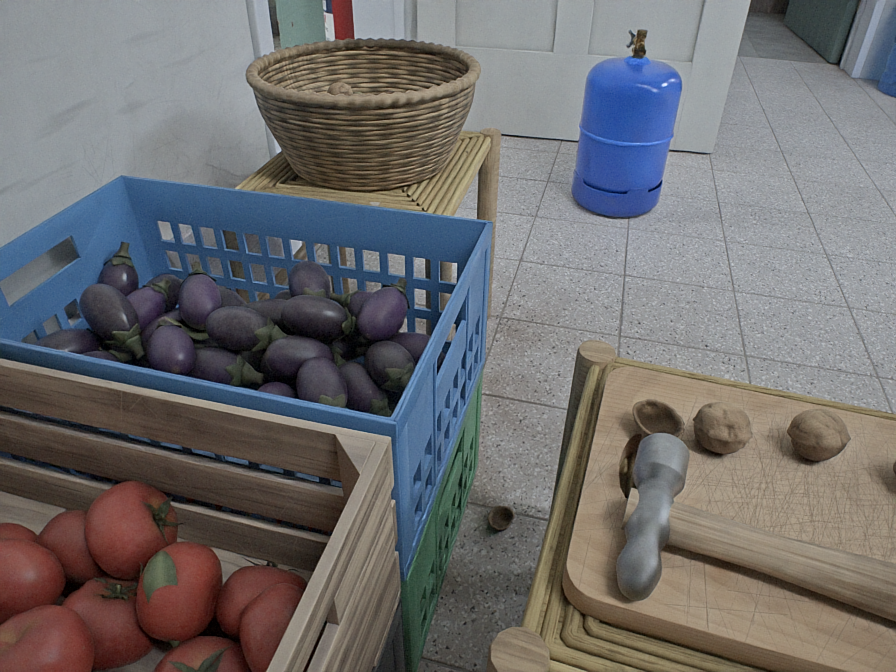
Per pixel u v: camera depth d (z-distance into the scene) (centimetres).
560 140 185.3
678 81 130.0
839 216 147.9
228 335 60.8
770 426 42.8
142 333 65.7
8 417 50.1
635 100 128.0
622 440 41.7
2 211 62.2
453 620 68.3
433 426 53.6
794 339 109.1
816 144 186.2
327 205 67.7
